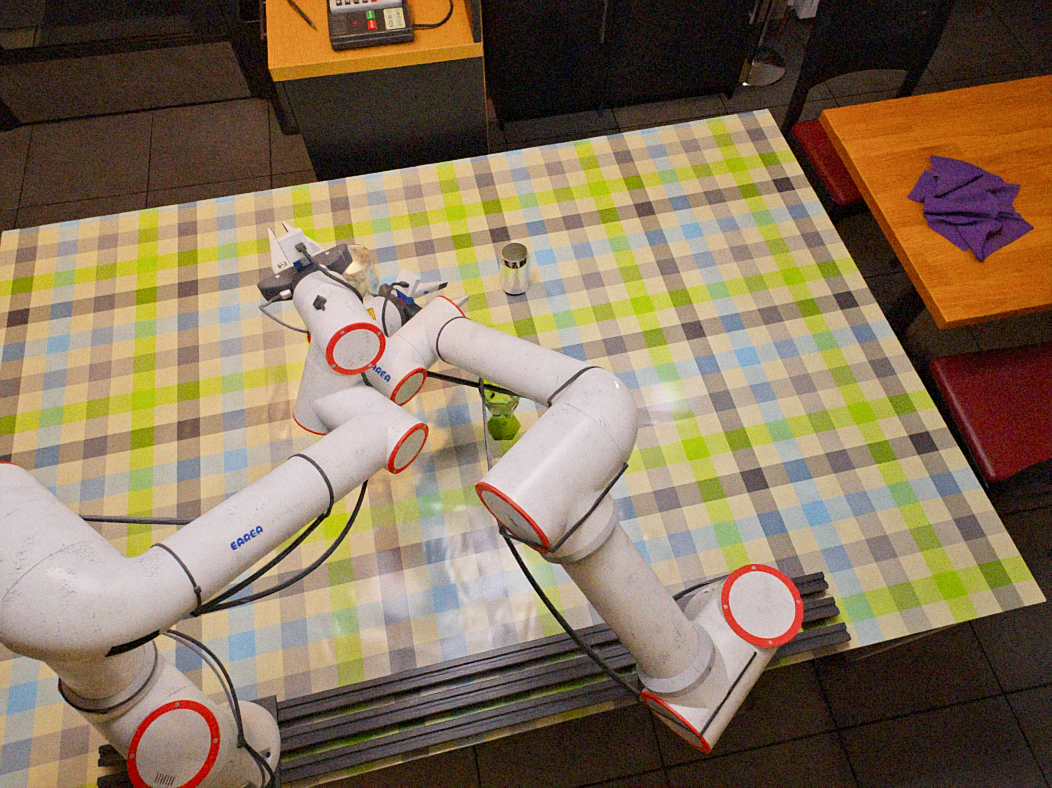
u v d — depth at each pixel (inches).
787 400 57.80
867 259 103.70
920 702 75.54
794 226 66.54
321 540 52.16
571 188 68.74
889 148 73.12
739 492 54.03
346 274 59.62
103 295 62.52
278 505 31.06
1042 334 97.59
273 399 57.69
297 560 51.45
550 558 33.69
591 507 32.57
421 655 48.39
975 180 69.52
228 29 108.39
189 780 36.29
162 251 64.87
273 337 60.52
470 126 70.24
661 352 59.94
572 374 36.22
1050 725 74.60
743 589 40.90
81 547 26.40
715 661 38.18
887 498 53.85
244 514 30.05
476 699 45.99
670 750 73.26
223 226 66.30
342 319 35.31
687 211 67.39
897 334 91.91
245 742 39.64
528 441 32.94
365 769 45.15
